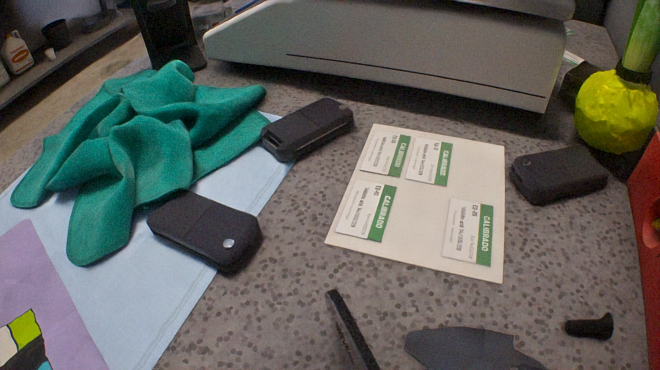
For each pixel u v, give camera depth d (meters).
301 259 0.229
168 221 0.233
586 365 0.167
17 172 0.307
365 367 0.127
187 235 0.224
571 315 0.188
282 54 0.362
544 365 0.169
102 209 0.237
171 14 0.407
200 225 0.230
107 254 0.235
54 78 2.486
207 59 0.434
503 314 0.194
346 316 0.148
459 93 0.320
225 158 0.294
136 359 0.184
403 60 0.319
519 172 0.255
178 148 0.267
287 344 0.191
